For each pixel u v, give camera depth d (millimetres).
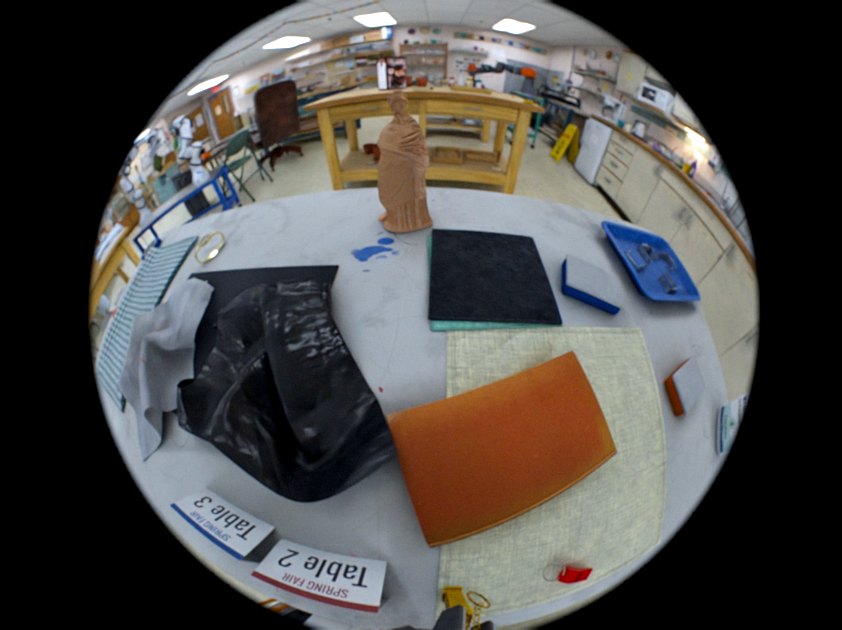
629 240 417
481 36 2493
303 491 163
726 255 581
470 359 273
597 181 2102
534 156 2581
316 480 181
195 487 152
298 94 2127
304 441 198
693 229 886
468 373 264
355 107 1162
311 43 2436
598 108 2067
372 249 374
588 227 437
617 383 247
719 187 642
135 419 171
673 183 975
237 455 139
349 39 2467
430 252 368
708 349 258
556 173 2299
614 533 132
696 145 718
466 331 294
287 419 199
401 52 2966
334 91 2209
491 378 260
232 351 261
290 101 1794
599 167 1986
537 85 3327
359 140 2807
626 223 475
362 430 217
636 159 1338
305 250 379
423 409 218
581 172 2310
